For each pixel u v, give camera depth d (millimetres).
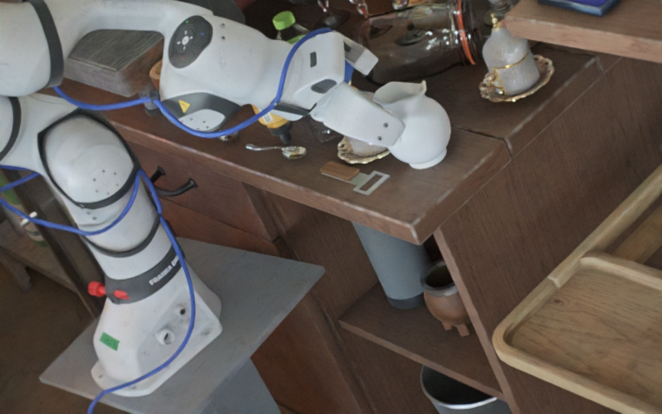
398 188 1876
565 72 1942
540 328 1743
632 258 1803
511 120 1900
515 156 1890
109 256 2003
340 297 2352
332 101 1745
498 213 1907
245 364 2191
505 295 1954
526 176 1926
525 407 2036
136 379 2024
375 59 1741
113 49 2288
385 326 2293
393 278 2267
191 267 2254
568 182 1983
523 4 1759
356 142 1947
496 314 1951
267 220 2238
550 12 1717
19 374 3551
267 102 1709
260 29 2432
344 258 2338
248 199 2210
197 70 1650
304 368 2564
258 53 1670
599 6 1660
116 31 2340
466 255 1887
